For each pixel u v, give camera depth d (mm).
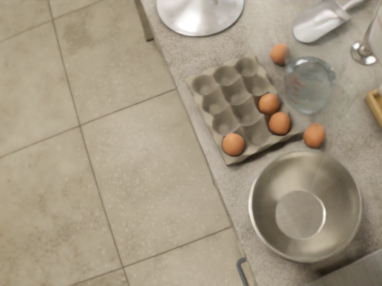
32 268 1712
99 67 2056
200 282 1643
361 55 925
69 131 1940
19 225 1789
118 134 1912
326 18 980
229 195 845
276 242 775
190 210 1756
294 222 811
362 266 751
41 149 1918
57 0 2253
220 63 959
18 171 1886
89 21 2171
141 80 2006
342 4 997
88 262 1707
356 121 880
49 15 2216
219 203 1757
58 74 2063
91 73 2047
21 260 1729
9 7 2275
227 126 897
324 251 745
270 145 851
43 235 1764
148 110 1944
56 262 1716
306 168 815
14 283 1692
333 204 802
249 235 812
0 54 2151
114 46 2095
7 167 1899
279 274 779
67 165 1877
